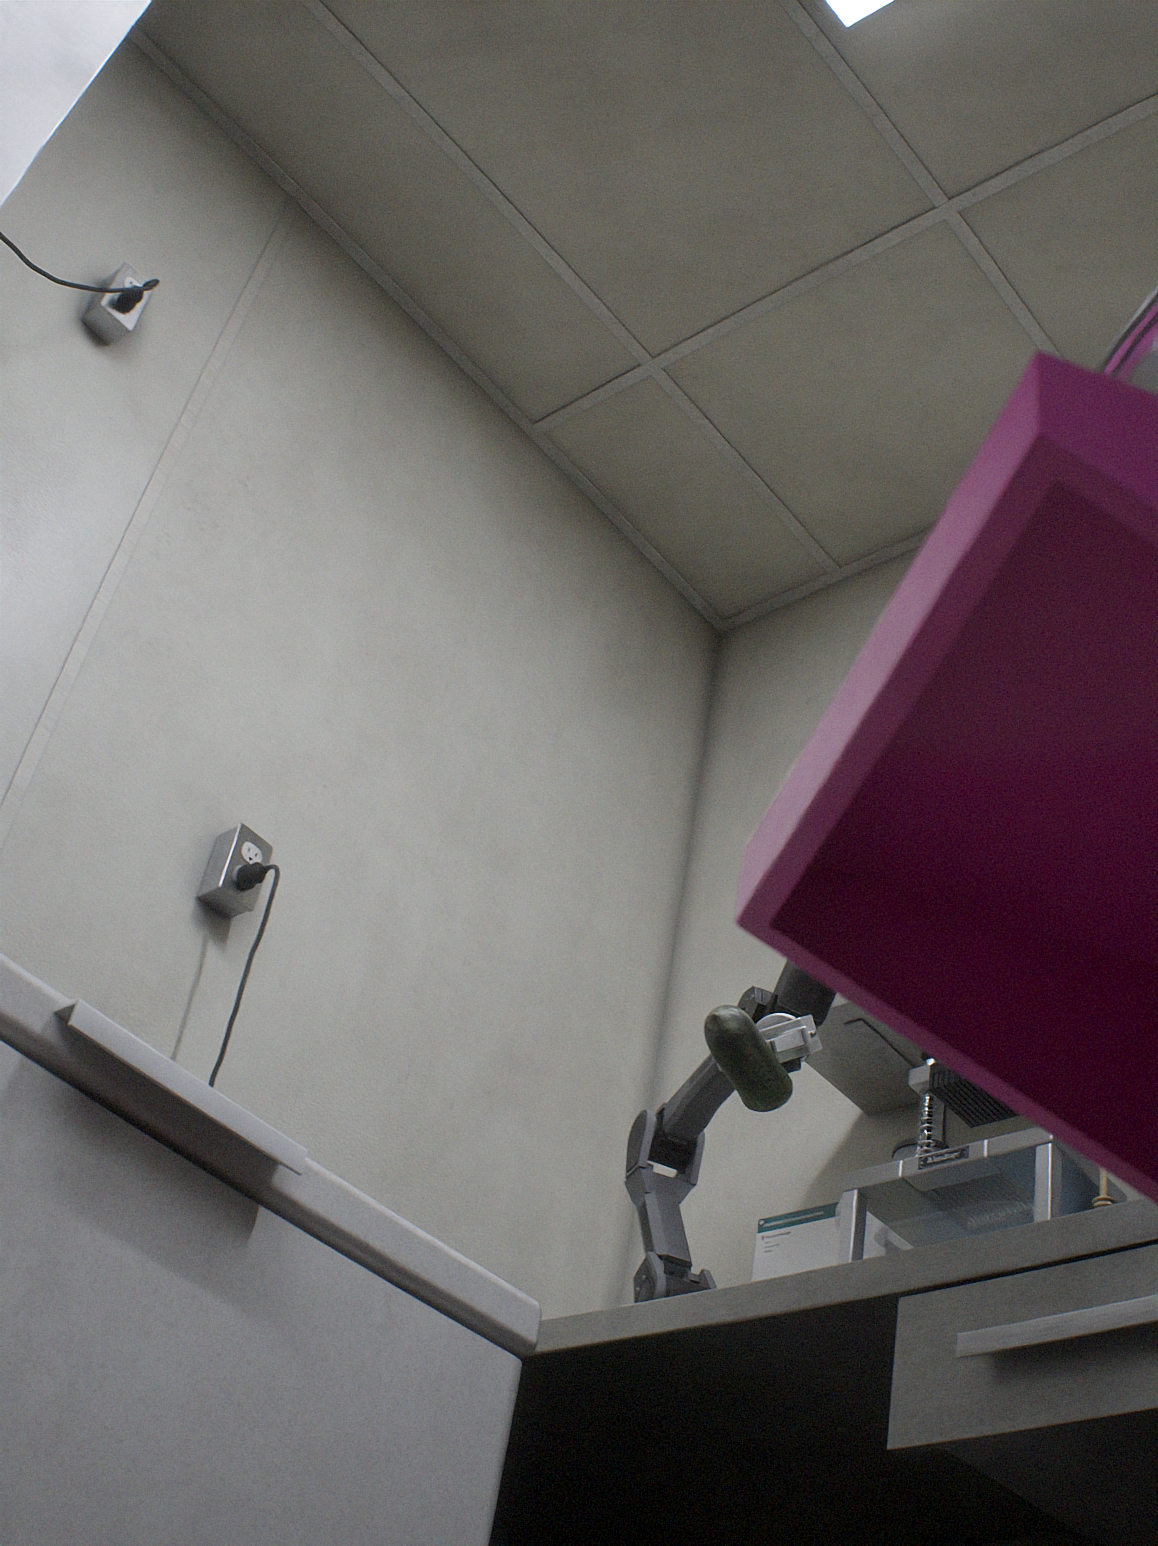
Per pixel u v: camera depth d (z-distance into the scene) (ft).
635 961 9.940
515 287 9.987
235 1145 4.623
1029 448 1.859
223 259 9.052
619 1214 9.124
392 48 8.893
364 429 9.544
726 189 9.279
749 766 10.805
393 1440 4.713
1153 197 8.855
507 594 10.097
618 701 10.635
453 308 10.164
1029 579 2.188
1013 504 1.911
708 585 11.563
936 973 2.635
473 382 10.514
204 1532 4.133
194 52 9.048
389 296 10.120
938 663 2.104
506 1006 8.961
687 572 11.503
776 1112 8.977
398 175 9.507
